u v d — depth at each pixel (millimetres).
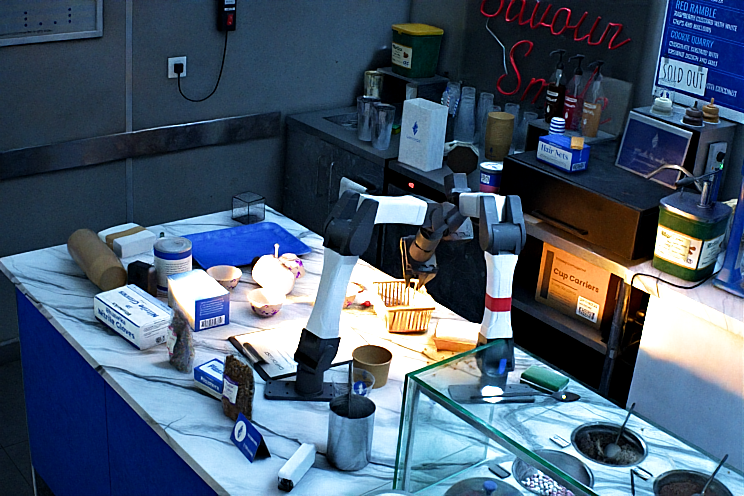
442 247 3790
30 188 3744
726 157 3468
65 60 3651
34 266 2711
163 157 4097
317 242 3036
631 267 3055
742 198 2864
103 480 2535
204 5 3963
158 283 2629
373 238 4111
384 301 2693
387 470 1973
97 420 2474
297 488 1894
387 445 2056
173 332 2229
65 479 2797
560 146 3372
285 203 4578
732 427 2854
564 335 4127
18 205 3734
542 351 4059
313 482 1916
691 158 3336
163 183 4143
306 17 4319
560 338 4115
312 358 2172
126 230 2888
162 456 2188
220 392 2155
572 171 3373
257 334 2451
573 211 3281
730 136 3436
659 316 2996
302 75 4421
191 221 3112
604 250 3234
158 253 2594
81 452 2629
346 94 4629
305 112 4508
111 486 2497
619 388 4121
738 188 3508
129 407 2282
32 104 3626
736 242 2910
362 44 4583
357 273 2848
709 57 3486
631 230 3107
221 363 2224
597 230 3216
